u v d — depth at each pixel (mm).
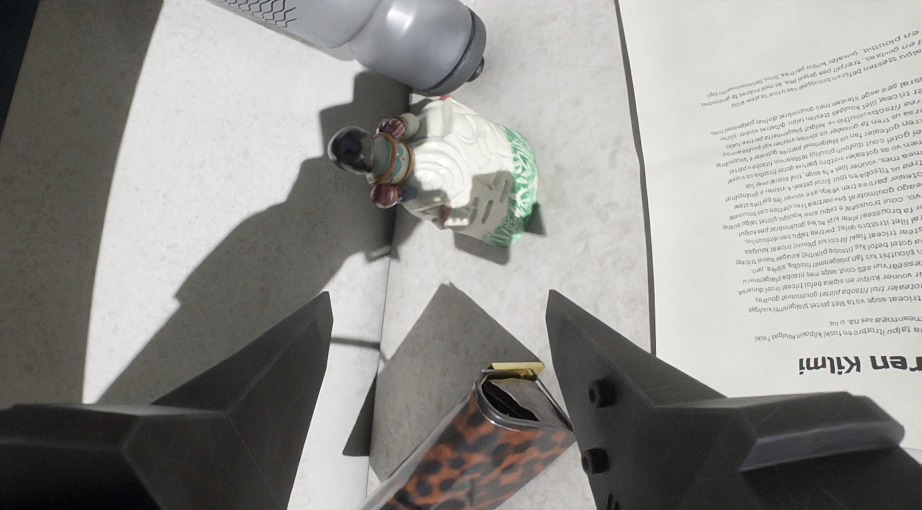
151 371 236
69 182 204
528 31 292
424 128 227
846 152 150
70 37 200
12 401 184
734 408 52
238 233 278
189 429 60
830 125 155
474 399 195
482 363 277
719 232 188
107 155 218
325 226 325
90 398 210
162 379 240
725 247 185
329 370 326
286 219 303
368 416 350
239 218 279
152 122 236
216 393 75
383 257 363
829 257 151
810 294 155
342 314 335
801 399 52
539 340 251
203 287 261
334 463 326
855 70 150
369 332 353
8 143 184
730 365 175
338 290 333
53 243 199
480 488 222
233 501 71
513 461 213
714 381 179
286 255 303
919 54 137
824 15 160
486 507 240
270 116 293
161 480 52
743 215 180
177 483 56
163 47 237
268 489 84
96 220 215
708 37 199
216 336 267
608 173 235
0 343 181
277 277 298
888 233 137
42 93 193
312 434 314
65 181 202
